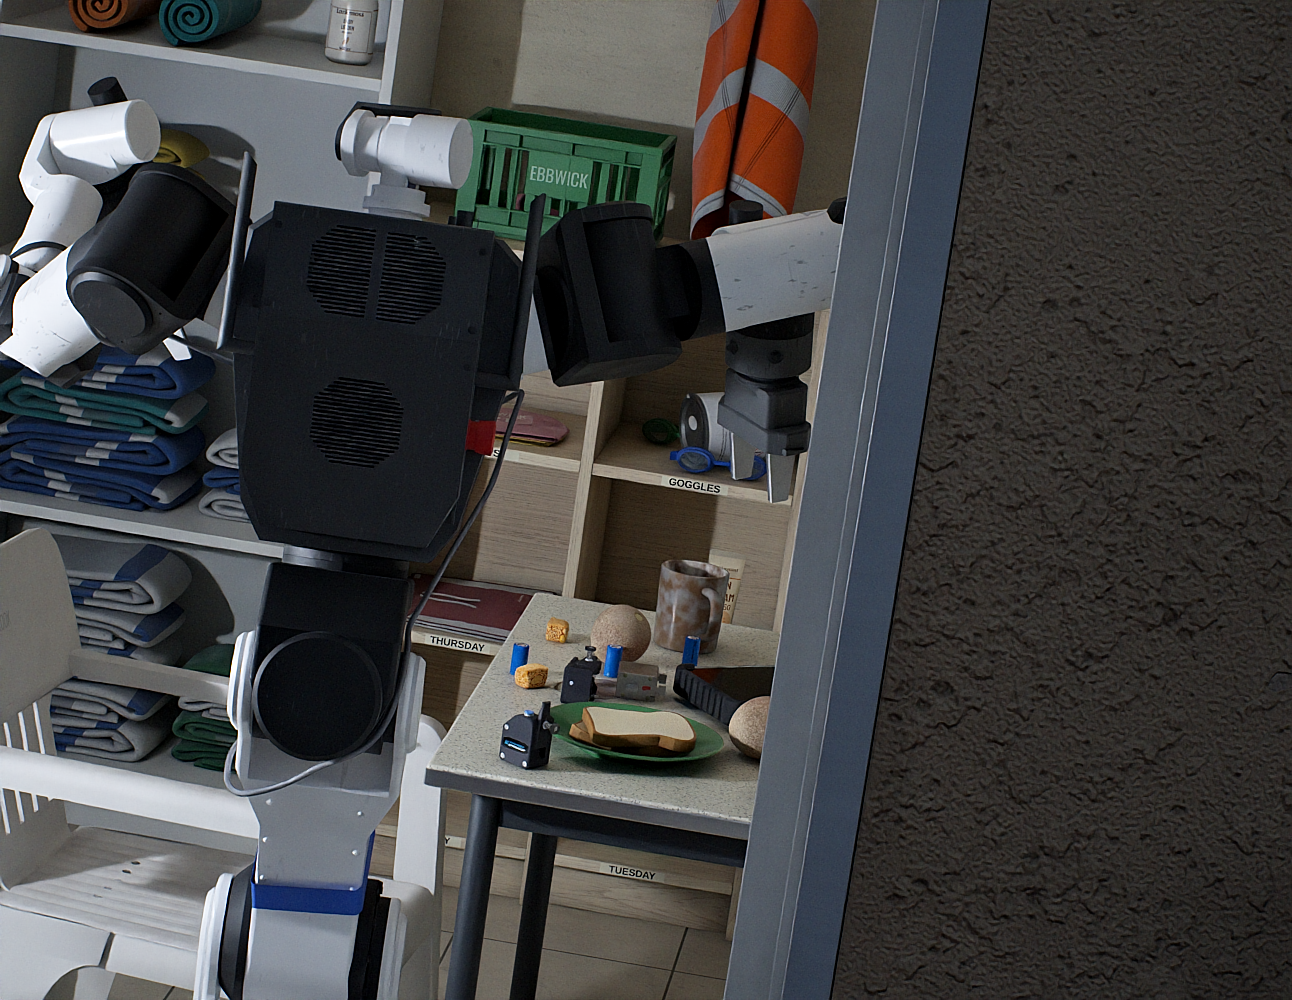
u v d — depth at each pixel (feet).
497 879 19.058
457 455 11.016
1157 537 7.416
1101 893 7.572
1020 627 7.482
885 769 7.569
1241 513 7.389
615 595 19.794
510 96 19.360
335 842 11.831
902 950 7.640
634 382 19.558
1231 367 7.334
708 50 18.620
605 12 19.222
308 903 11.947
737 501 19.625
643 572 19.753
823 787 7.590
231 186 19.579
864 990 7.666
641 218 11.529
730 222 12.530
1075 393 7.377
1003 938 7.612
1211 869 7.538
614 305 11.414
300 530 11.072
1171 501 7.399
